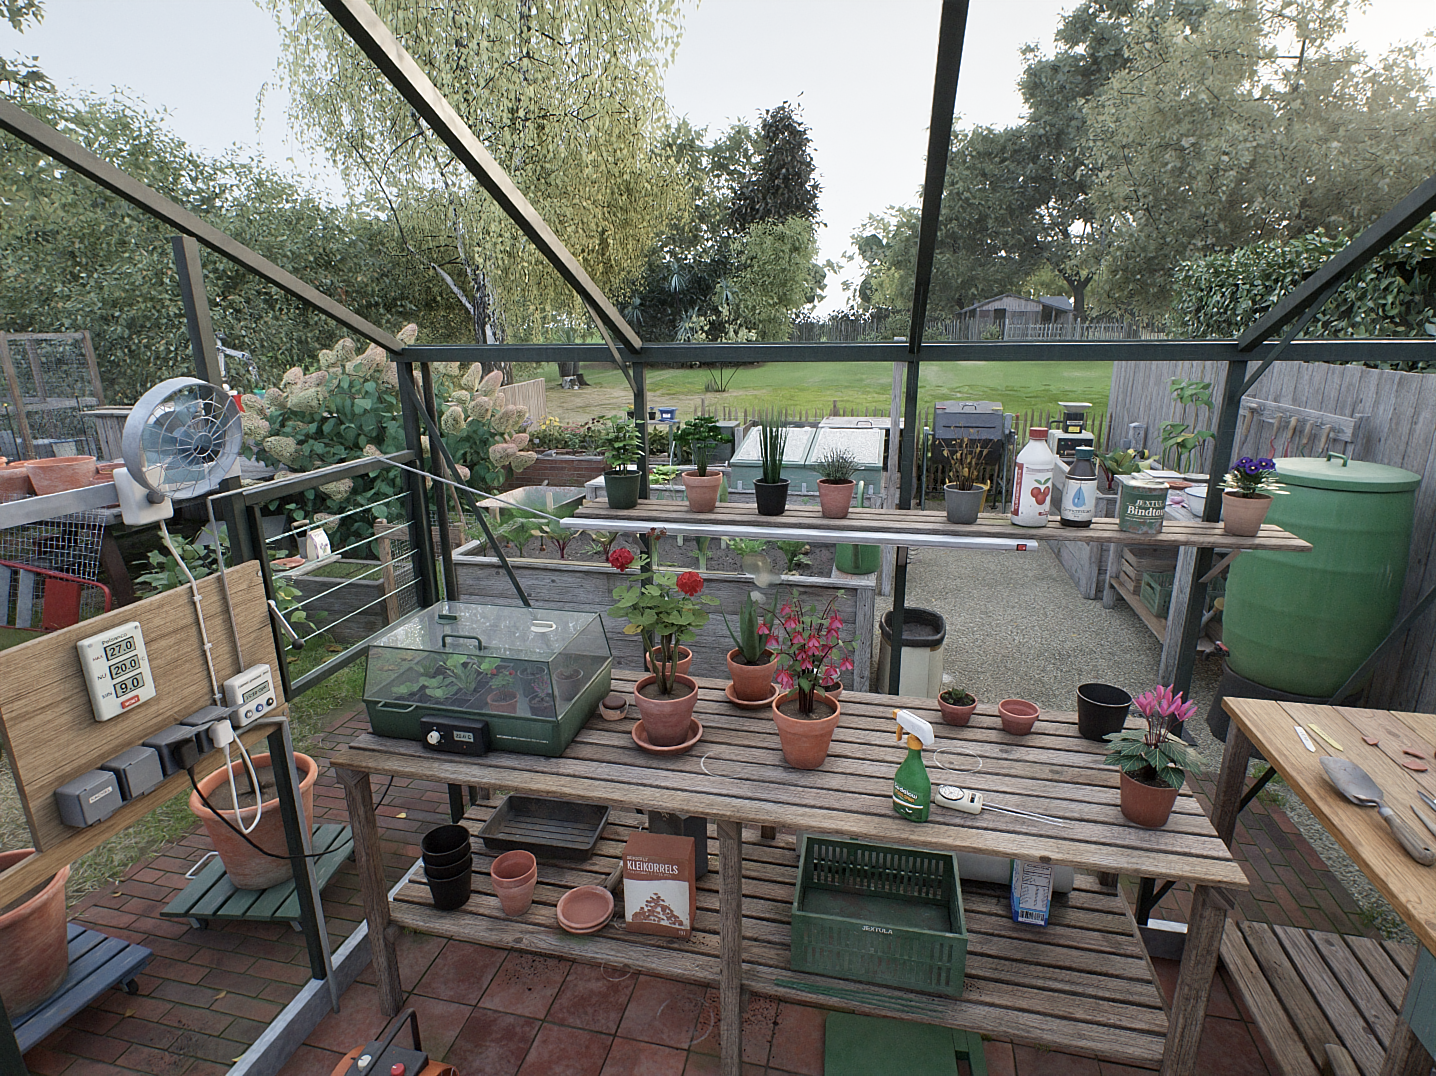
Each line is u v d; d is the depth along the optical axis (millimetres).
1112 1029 1691
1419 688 3098
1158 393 6337
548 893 2119
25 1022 1967
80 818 1357
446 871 2012
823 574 3686
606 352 2136
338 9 952
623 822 2420
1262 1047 1973
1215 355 1800
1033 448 1832
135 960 2146
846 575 3463
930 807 1657
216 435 1445
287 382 6234
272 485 1843
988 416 7025
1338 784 1555
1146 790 1553
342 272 13293
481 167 1272
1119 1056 1641
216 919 2445
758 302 27070
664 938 1958
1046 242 44677
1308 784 1586
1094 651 4360
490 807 2518
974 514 1900
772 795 1706
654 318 28274
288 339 12280
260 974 2234
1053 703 3775
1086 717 1908
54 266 10884
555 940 1956
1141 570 5071
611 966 2247
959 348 1924
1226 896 1437
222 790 2442
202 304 1616
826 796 1700
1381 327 6129
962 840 1549
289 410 6268
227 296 11239
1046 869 1934
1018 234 44713
